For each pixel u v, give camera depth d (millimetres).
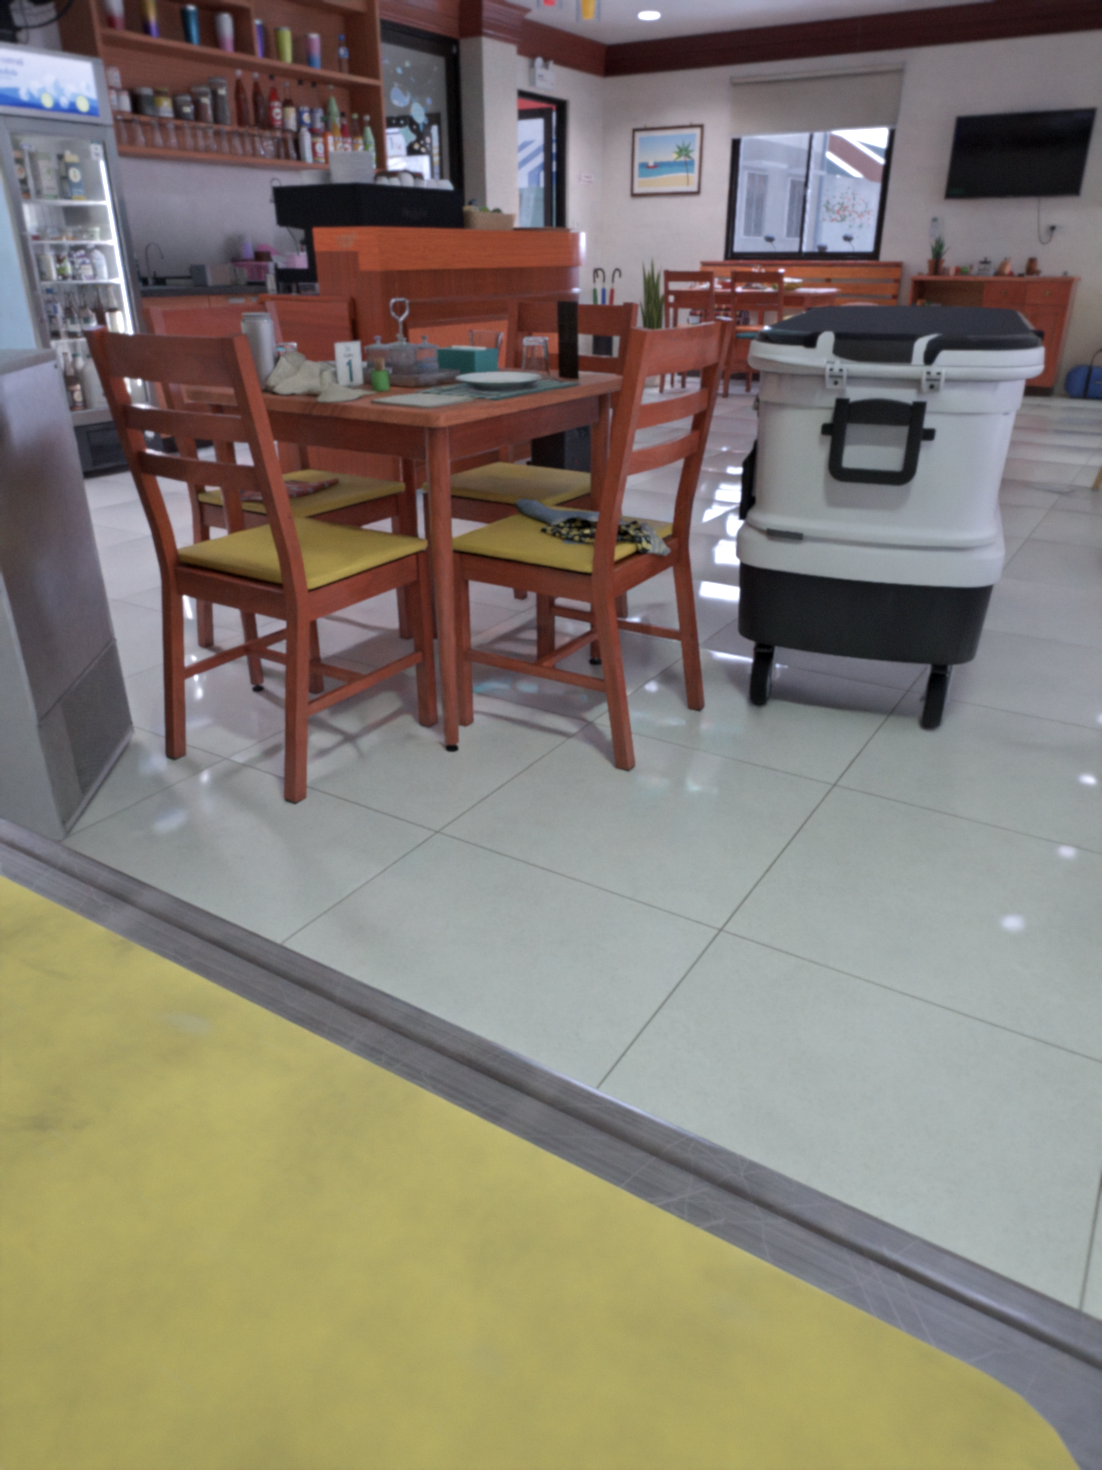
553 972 1591
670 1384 154
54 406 1964
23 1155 193
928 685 2345
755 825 1997
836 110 8097
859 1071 1398
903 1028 1475
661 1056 1424
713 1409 151
